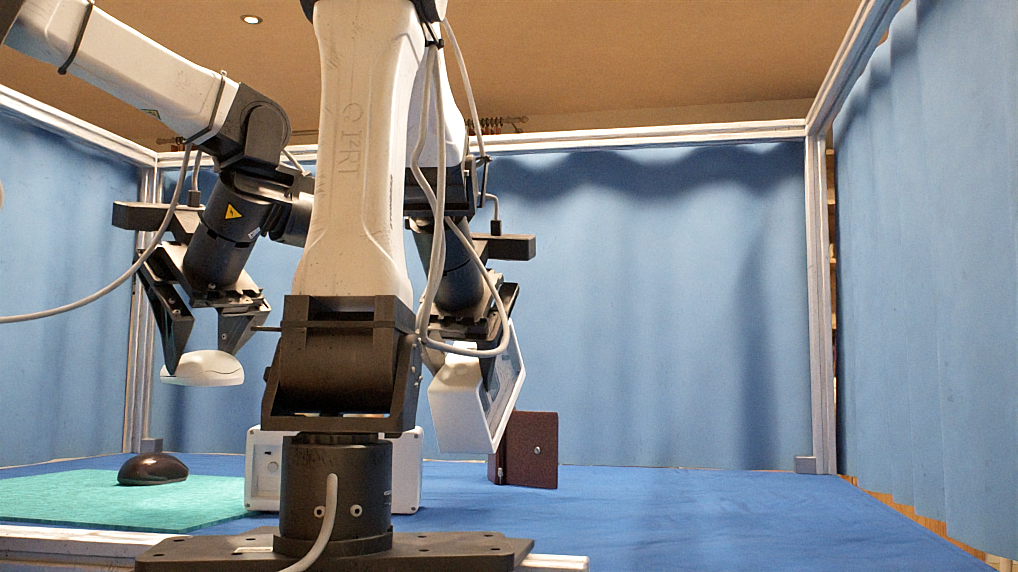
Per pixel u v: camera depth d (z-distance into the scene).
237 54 3.564
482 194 0.802
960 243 0.736
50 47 0.680
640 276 1.399
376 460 0.448
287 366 0.464
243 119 0.771
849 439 1.252
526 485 1.071
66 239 1.392
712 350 1.349
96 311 1.452
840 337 1.289
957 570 0.616
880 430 1.061
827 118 1.231
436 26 0.654
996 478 0.675
